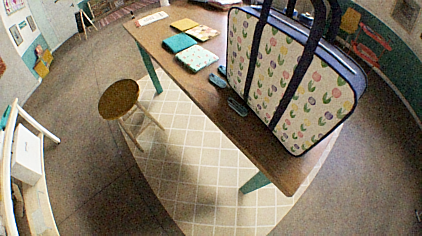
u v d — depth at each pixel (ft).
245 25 0.844
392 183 2.676
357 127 3.985
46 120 4.267
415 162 2.734
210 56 1.715
